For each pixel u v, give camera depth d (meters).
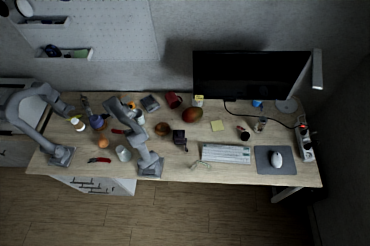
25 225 1.838
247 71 1.039
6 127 1.387
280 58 0.962
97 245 1.729
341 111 1.399
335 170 1.442
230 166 1.250
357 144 1.251
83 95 1.589
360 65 1.250
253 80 1.087
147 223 1.794
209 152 1.278
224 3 0.996
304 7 0.992
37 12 1.071
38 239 1.776
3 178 2.068
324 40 1.136
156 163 1.249
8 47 1.315
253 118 1.409
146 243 1.718
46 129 1.451
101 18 1.075
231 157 1.264
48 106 1.592
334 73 1.334
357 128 1.255
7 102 0.926
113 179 1.428
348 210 1.312
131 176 1.251
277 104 1.437
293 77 1.052
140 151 0.957
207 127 1.392
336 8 0.989
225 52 0.959
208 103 1.490
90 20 1.088
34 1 1.023
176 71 1.405
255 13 1.029
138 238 1.739
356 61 1.245
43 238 1.777
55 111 1.306
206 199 1.869
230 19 1.064
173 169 1.259
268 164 1.240
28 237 1.788
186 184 1.946
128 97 1.465
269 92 1.153
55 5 1.032
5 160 1.887
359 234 1.223
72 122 1.338
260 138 1.332
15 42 1.277
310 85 1.440
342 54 1.207
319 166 1.634
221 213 1.804
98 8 1.032
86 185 1.623
